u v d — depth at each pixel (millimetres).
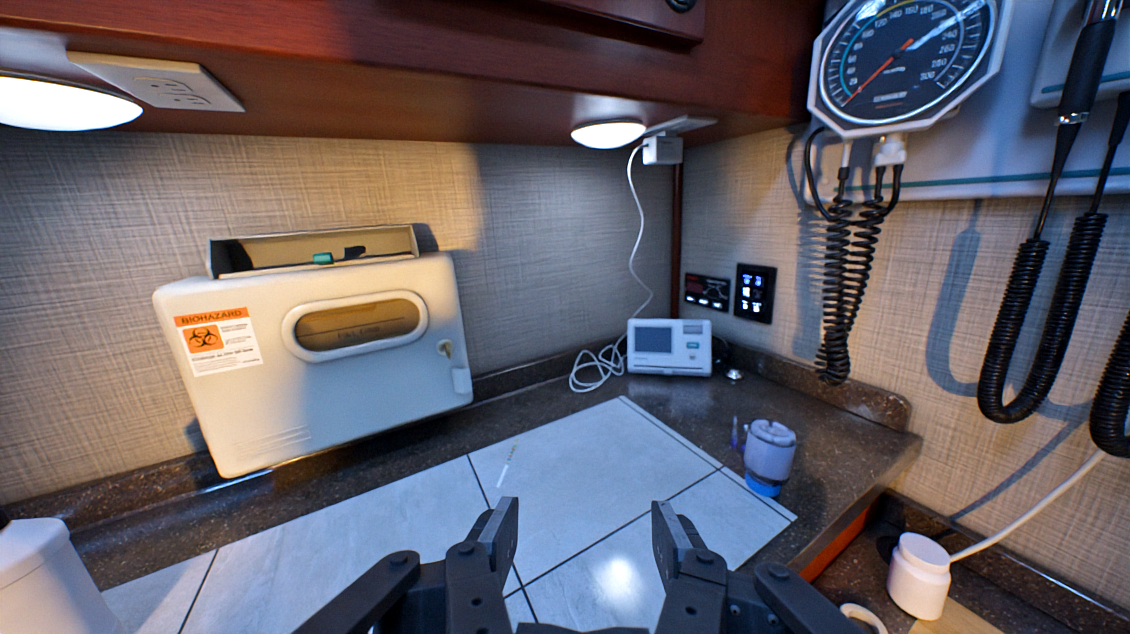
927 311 520
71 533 458
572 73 373
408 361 535
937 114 395
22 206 400
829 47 437
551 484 493
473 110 431
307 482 528
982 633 439
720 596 80
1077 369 412
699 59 454
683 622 73
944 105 391
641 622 323
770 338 747
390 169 575
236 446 449
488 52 328
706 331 763
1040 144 395
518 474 516
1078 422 418
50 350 433
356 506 475
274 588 372
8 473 436
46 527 288
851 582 508
